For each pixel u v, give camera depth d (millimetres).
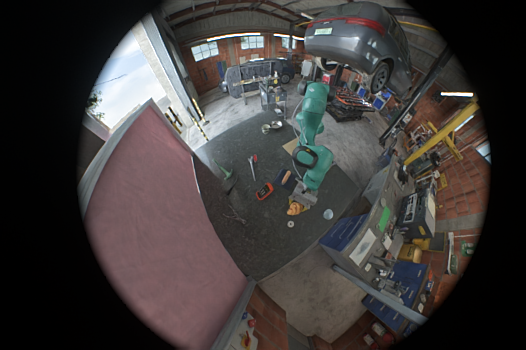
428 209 389
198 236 438
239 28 2311
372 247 616
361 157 2258
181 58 1889
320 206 813
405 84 1161
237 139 1132
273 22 2679
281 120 1316
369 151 2395
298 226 734
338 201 833
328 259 1226
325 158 414
